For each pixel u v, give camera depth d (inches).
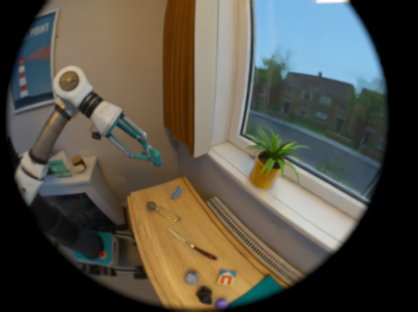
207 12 10.91
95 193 18.94
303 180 10.76
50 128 5.01
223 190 19.93
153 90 29.29
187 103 17.99
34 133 11.14
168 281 4.66
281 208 8.75
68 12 8.64
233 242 10.35
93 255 7.08
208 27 11.85
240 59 18.11
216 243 10.38
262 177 11.64
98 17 14.28
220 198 21.15
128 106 26.89
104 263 6.95
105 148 26.04
